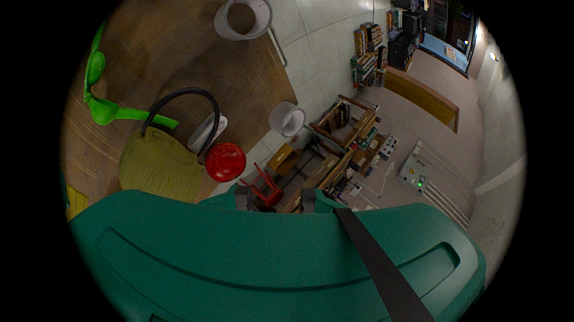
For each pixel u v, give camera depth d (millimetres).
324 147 2313
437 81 2154
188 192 165
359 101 2533
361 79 1947
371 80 2159
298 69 1358
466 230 929
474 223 810
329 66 1620
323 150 2332
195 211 53
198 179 192
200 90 162
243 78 270
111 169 132
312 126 2016
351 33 1452
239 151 297
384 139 2063
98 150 94
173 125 205
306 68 1415
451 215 1209
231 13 158
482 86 1187
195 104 231
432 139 1788
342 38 1426
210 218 51
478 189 975
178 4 83
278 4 741
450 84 1986
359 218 58
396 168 1855
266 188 2263
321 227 53
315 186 1393
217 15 136
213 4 124
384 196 1763
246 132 363
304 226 54
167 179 133
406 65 2419
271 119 382
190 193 169
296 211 1301
